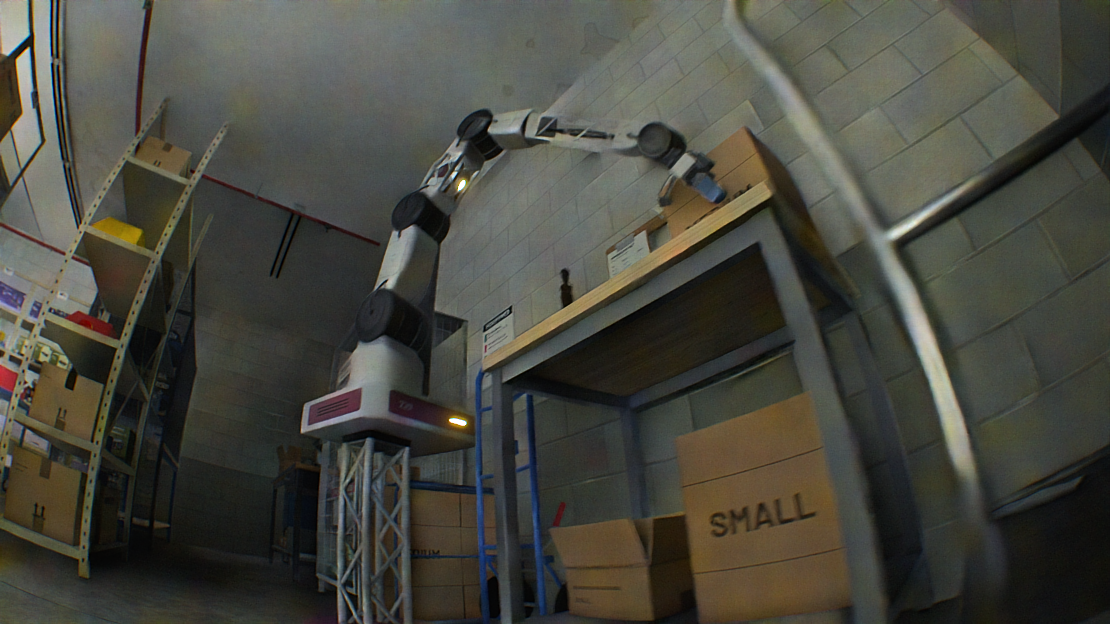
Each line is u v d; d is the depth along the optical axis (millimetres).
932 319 239
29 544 649
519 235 2687
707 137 1760
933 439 832
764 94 1583
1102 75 408
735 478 771
